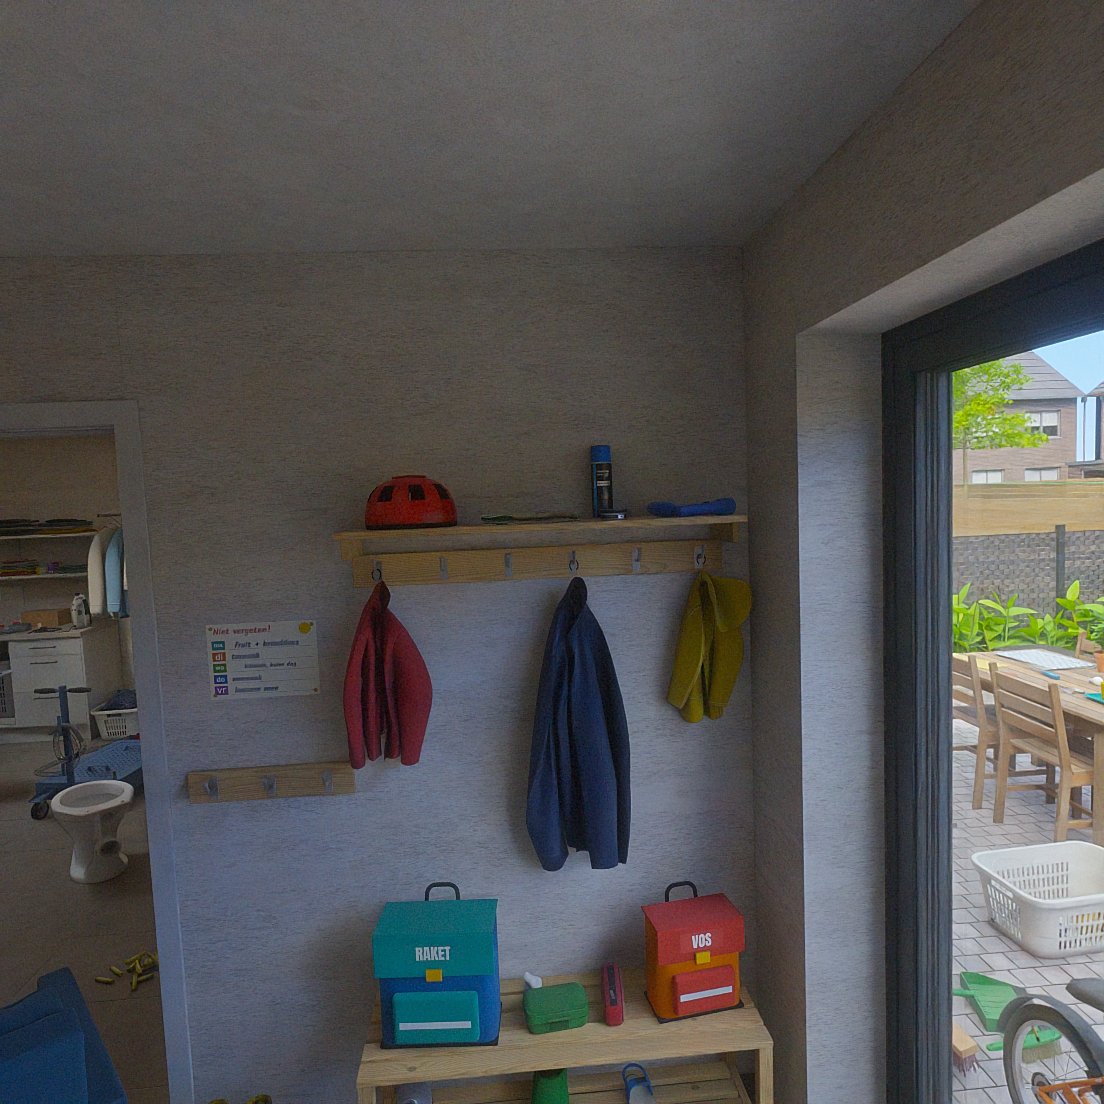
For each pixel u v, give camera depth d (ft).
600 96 4.105
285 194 5.223
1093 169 2.837
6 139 4.311
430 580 6.642
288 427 6.516
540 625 6.814
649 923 6.413
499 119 4.310
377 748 6.570
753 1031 6.163
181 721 6.626
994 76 3.355
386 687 6.441
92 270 6.301
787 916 6.360
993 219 3.404
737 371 6.786
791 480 5.850
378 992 6.845
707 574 6.631
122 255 6.311
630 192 5.430
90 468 20.941
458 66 3.767
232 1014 6.852
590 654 6.610
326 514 6.595
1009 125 3.275
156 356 6.390
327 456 6.560
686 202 5.660
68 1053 4.948
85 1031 6.150
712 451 6.821
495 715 6.841
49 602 21.115
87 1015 6.363
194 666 6.601
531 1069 5.901
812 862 5.959
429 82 3.901
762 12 3.437
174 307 6.372
